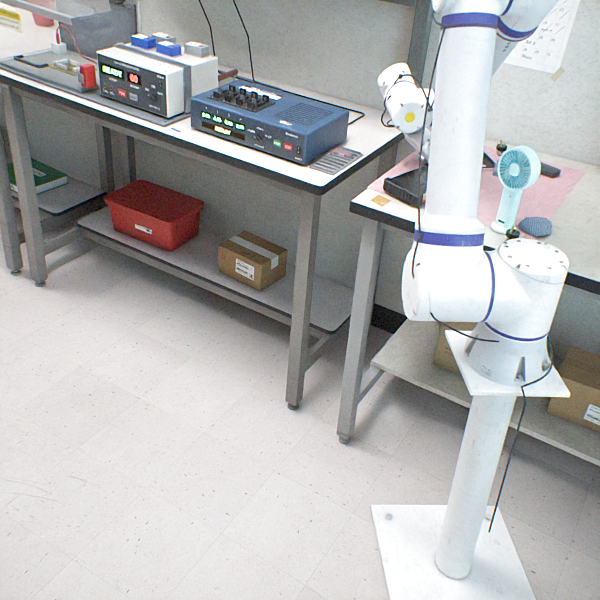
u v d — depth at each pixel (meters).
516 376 1.728
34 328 2.998
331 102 2.794
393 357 2.679
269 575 2.115
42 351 2.879
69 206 3.462
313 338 3.088
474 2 1.502
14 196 3.497
